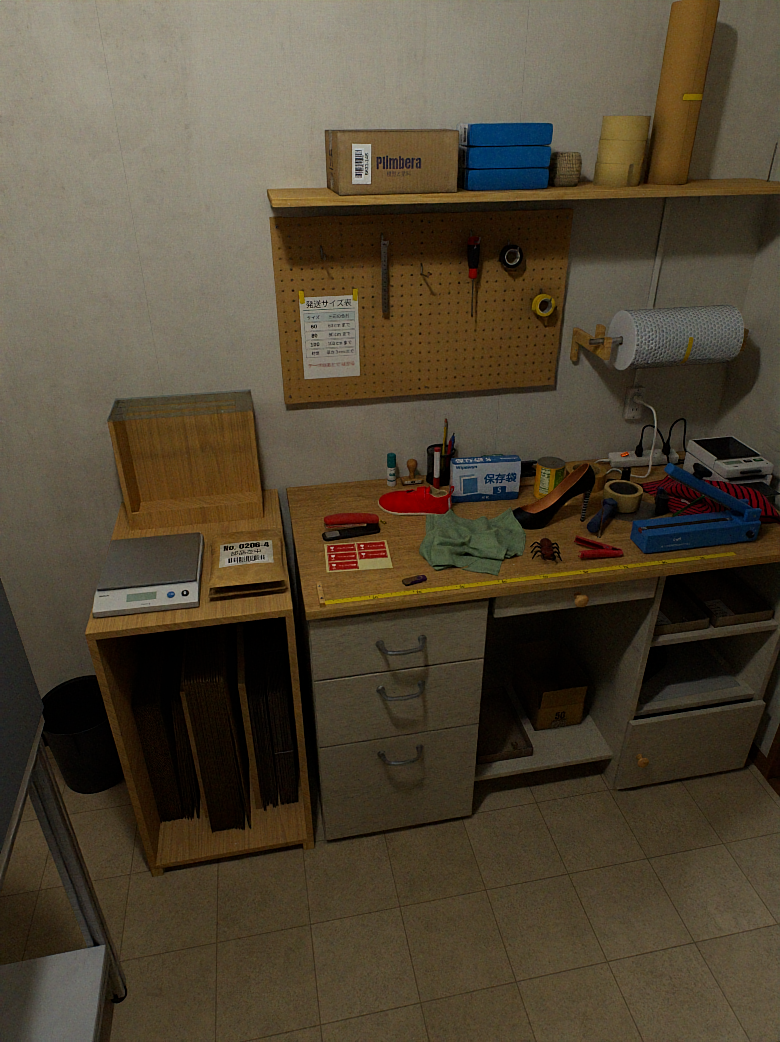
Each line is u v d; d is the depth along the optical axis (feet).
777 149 6.018
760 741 7.071
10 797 3.391
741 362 6.785
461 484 6.294
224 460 6.328
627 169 5.328
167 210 5.348
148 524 5.983
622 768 6.675
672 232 6.194
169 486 6.347
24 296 5.445
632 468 6.987
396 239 5.688
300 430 6.423
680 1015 5.181
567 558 5.582
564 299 6.302
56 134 4.980
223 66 4.976
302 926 5.761
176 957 5.553
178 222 5.402
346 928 5.745
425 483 6.722
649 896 5.969
